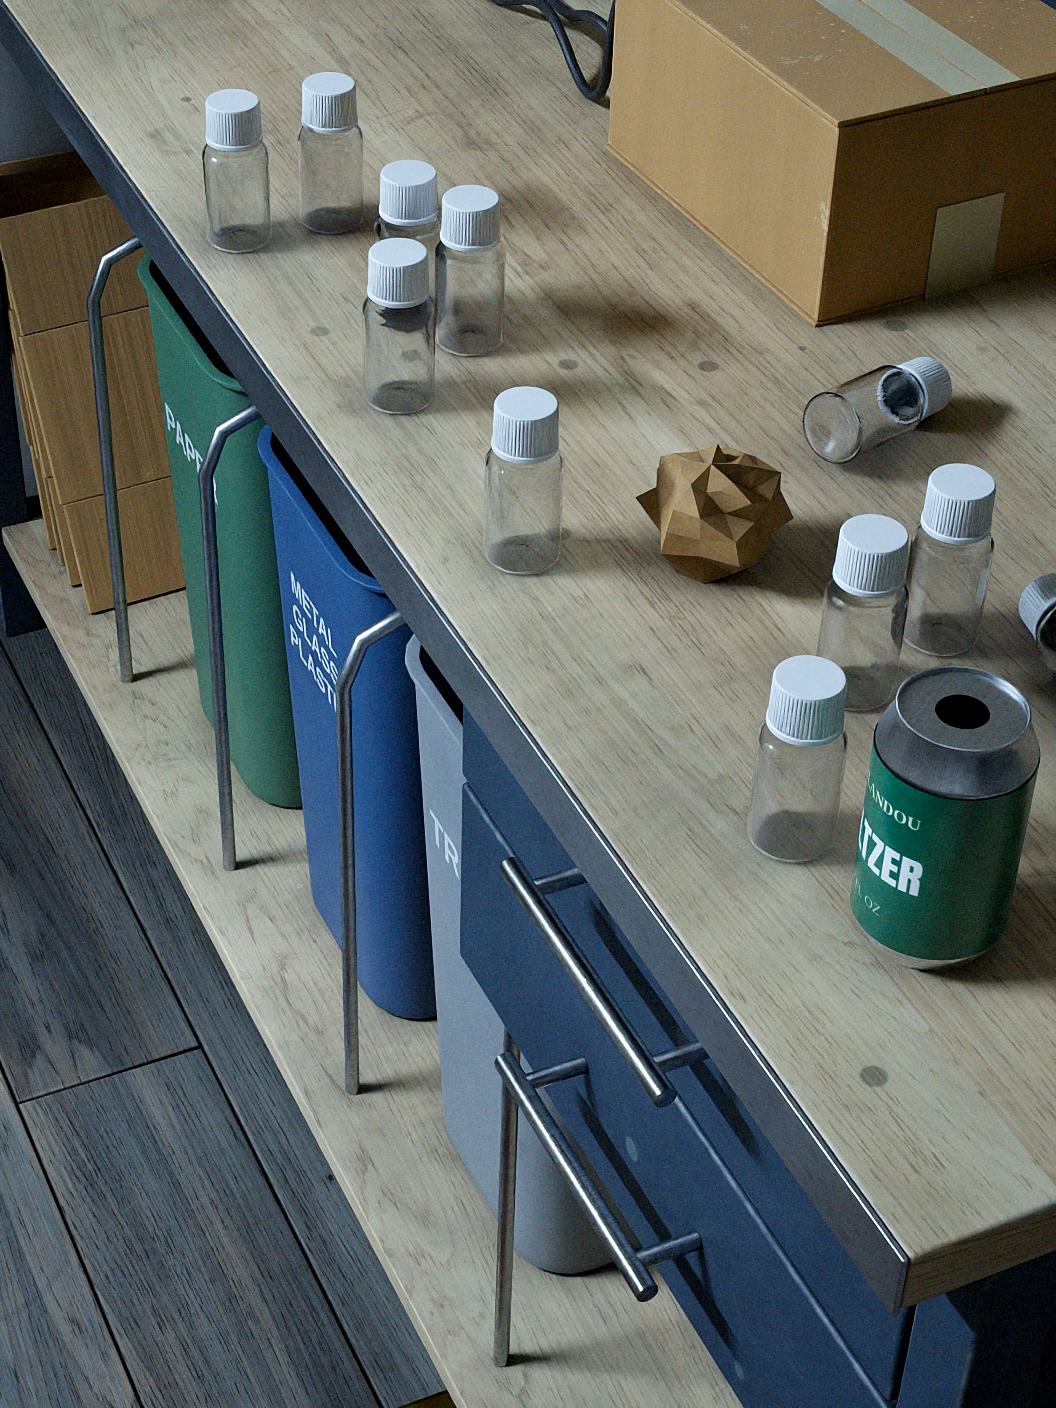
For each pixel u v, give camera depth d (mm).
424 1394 1977
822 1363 1164
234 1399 1969
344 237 1549
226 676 2249
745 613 1267
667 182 1591
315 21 1785
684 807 1154
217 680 2089
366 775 1920
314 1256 2077
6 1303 2033
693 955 1081
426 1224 1928
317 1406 1966
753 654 1242
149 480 2500
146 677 2427
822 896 1111
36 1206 2109
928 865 1031
